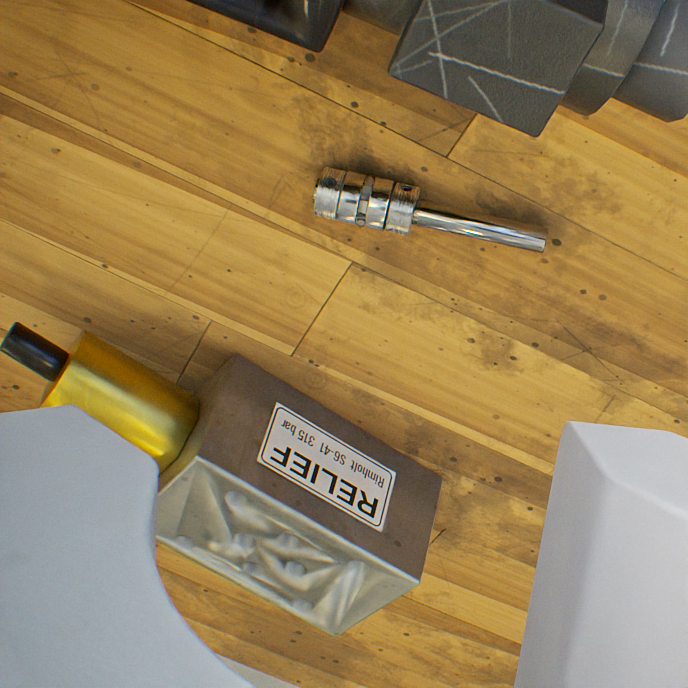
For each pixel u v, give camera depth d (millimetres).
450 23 228
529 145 317
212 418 365
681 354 360
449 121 315
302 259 353
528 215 333
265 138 325
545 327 360
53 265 367
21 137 334
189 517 375
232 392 374
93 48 311
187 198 343
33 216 354
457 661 488
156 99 320
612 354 364
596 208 328
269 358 383
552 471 402
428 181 329
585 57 230
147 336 383
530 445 395
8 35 310
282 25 244
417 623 472
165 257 359
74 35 309
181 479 363
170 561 466
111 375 363
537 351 367
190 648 79
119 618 81
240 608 482
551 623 141
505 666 486
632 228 331
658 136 311
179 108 322
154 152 333
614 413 380
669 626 115
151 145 331
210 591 477
